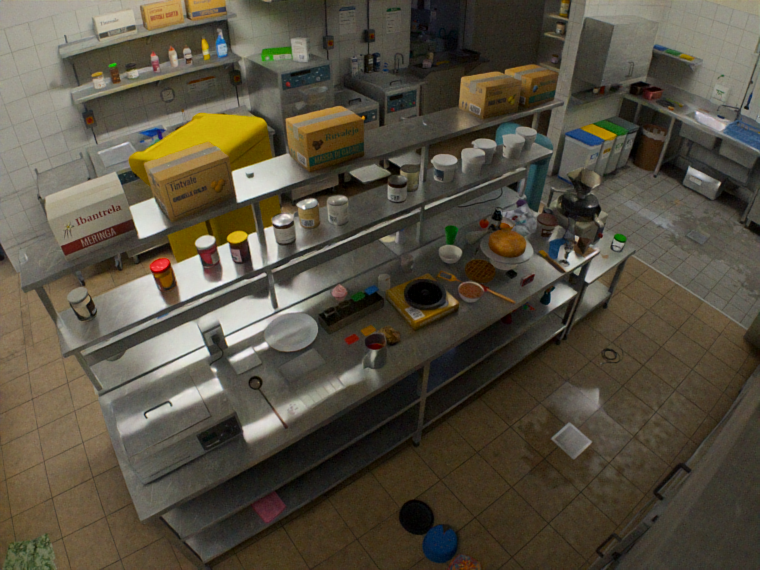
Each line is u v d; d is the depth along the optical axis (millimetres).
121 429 1682
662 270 4164
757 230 4758
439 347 2273
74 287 3912
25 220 3879
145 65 3869
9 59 3105
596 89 4913
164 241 4190
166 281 1886
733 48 4616
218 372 2137
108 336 1737
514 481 2651
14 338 3414
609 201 5095
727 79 4841
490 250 2683
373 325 2381
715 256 4354
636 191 5300
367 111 4703
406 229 3025
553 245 2911
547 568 2248
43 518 2329
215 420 1743
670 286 3990
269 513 2280
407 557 2320
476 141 2790
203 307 2164
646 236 4585
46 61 3308
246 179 1937
